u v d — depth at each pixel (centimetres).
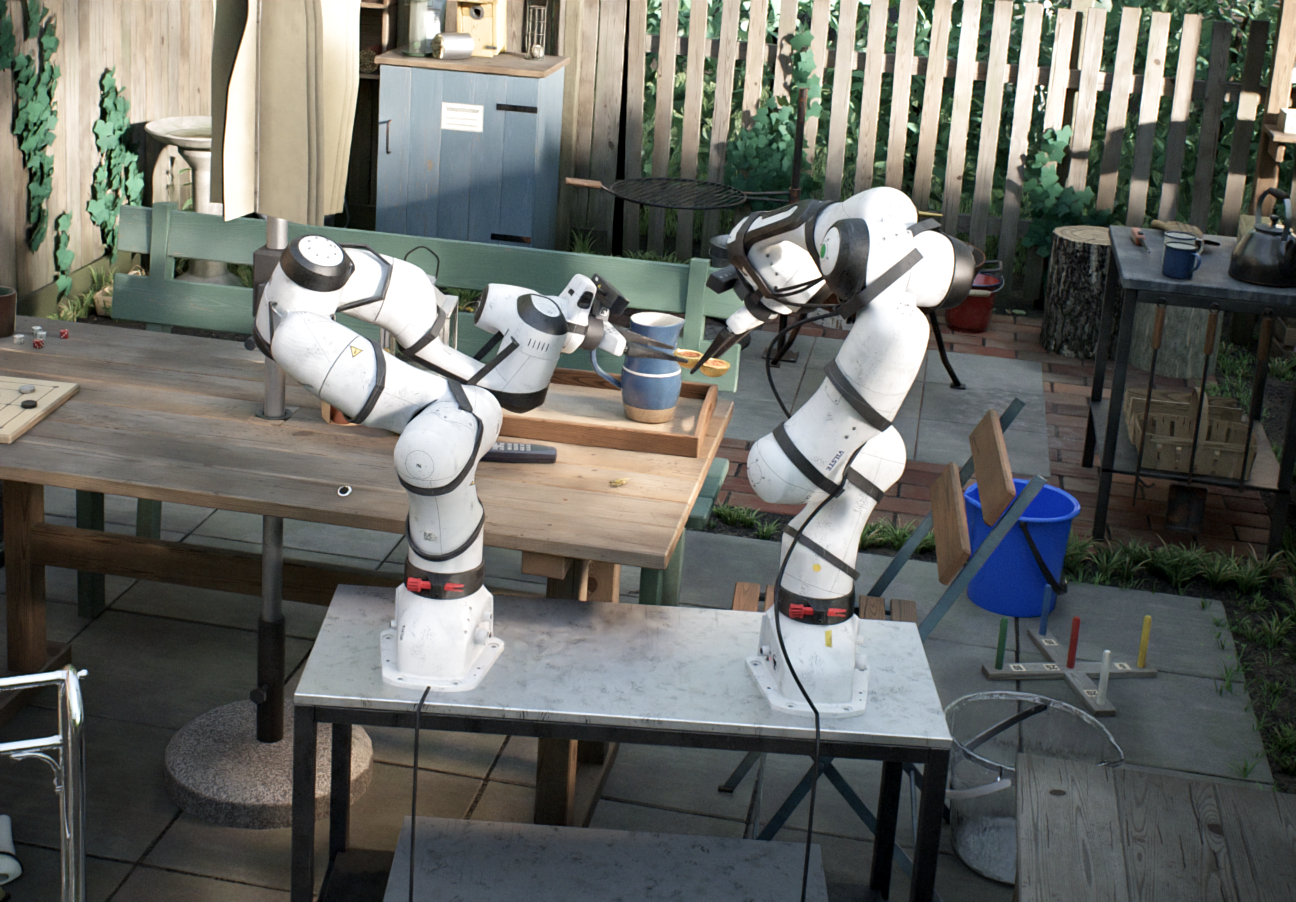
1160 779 262.7
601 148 746.3
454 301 359.3
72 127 637.3
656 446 333.7
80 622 419.7
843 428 261.2
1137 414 509.3
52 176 627.7
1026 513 467.3
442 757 371.1
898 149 721.9
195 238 438.3
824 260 256.6
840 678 267.9
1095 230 679.1
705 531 492.7
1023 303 739.3
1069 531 450.9
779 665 271.5
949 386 625.8
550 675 274.2
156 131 665.6
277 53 319.2
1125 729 398.7
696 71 731.0
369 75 735.1
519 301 300.4
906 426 583.2
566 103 732.6
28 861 328.3
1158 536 507.0
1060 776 261.9
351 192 772.8
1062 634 443.1
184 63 723.7
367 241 430.3
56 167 629.8
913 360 254.5
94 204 653.3
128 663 402.1
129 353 373.0
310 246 277.3
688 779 368.2
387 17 728.3
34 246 613.4
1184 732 398.9
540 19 715.7
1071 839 246.0
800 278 293.2
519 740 379.3
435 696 265.9
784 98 721.6
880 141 789.3
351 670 272.1
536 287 423.1
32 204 609.0
